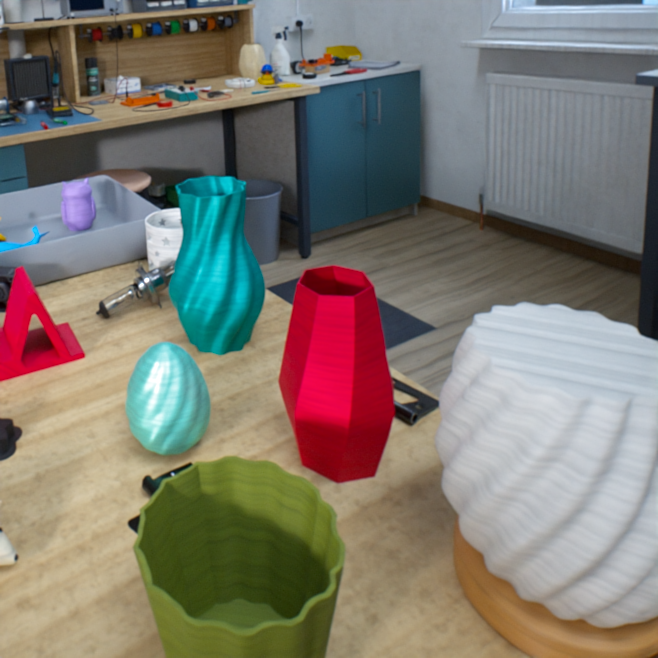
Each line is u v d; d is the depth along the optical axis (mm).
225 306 511
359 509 366
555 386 262
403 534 348
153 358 411
